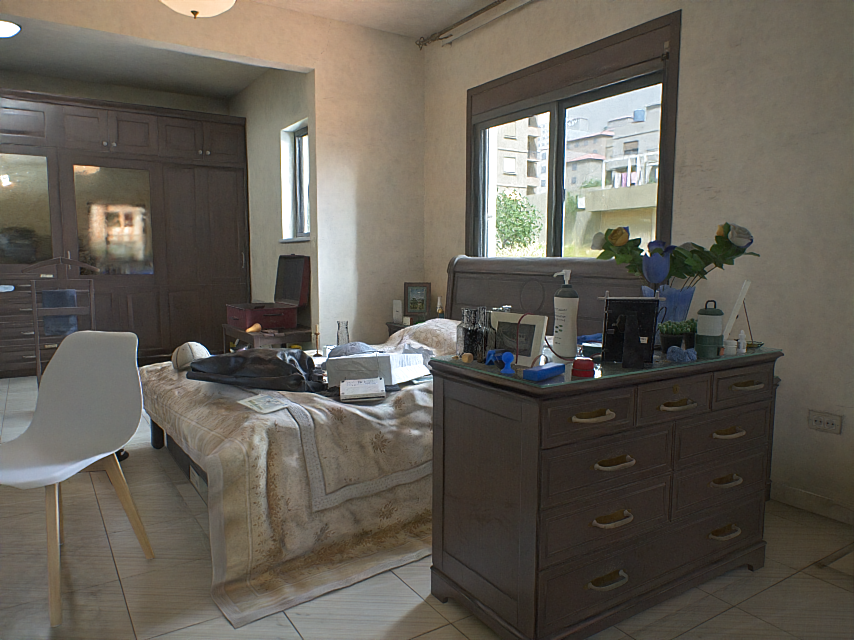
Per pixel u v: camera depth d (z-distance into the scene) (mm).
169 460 3288
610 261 3312
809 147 2567
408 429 2376
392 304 4995
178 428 2541
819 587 2035
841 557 2235
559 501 1583
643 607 1809
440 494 1914
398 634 1778
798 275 2633
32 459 2035
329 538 2214
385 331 4983
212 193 6268
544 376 1547
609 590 1727
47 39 4923
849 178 2449
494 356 1727
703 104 2952
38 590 2010
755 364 2034
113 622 1835
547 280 3689
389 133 4833
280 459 2113
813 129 2550
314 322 4741
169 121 5948
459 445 1821
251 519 2003
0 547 2305
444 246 4857
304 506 2151
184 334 6251
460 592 1844
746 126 2784
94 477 3034
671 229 3135
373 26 4634
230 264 6434
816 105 2535
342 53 4560
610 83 3405
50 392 2247
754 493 2096
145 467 3178
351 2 4197
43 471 1884
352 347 3233
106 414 2222
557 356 1809
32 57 5371
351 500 2264
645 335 1770
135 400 2150
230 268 6438
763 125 2720
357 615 1872
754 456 2075
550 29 3764
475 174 4498
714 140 2916
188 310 6250
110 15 3735
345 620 1846
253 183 6273
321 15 4424
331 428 2233
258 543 2015
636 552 1777
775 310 2723
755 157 2758
